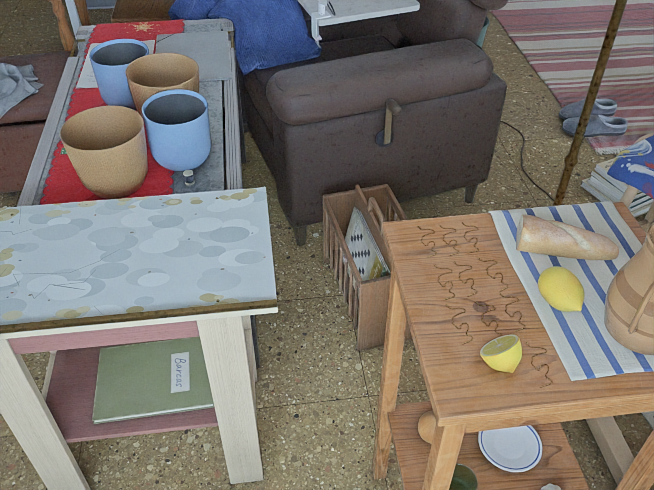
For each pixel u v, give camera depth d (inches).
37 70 97.37
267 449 68.94
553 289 38.10
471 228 44.53
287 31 95.98
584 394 34.76
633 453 68.65
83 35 88.30
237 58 94.25
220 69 80.51
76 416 60.23
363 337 76.78
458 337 37.59
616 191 96.58
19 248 52.17
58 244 52.52
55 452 58.09
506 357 34.50
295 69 78.23
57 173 65.23
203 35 87.35
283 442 69.54
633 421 71.45
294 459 68.11
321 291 85.63
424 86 79.03
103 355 64.58
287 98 74.86
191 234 53.42
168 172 65.37
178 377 62.67
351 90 76.36
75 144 61.96
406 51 81.34
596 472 67.08
